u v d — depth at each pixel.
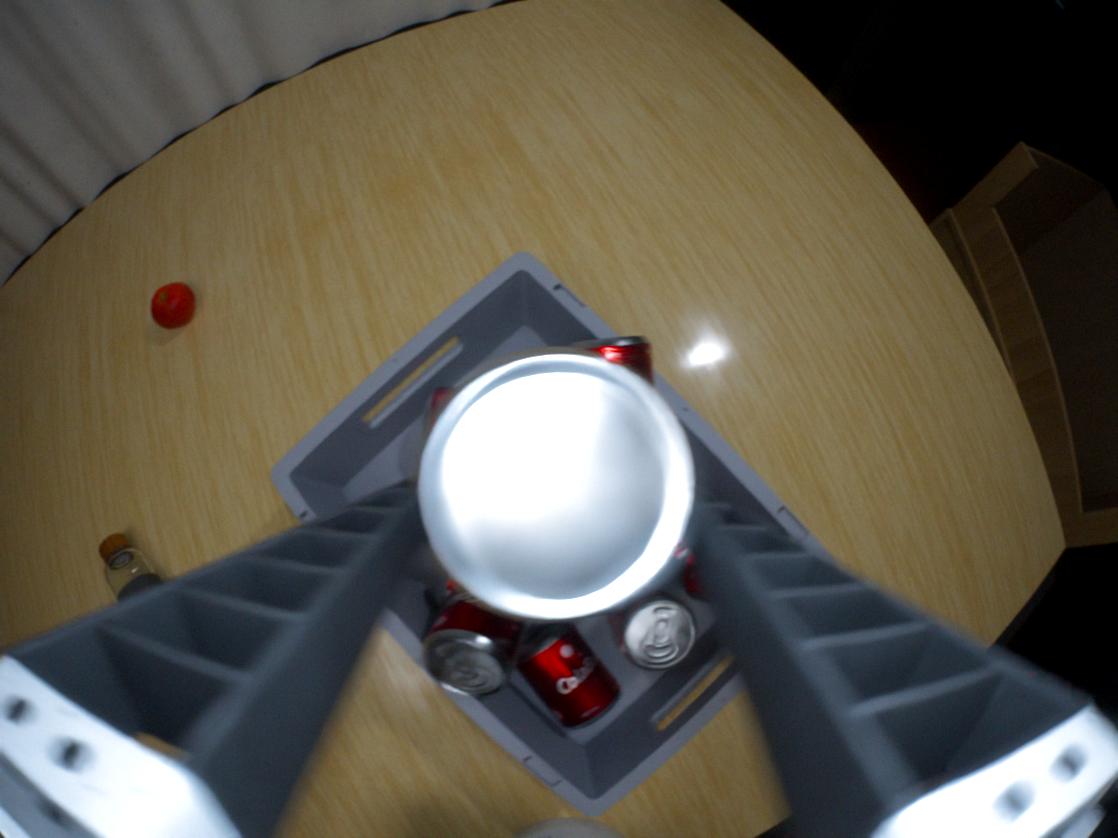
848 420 0.520
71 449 0.494
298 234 0.573
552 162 0.602
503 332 0.511
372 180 0.594
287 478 0.377
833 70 1.347
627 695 0.442
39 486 0.477
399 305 0.547
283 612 0.059
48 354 0.531
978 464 0.506
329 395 0.519
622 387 0.117
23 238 0.543
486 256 0.564
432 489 0.107
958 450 0.511
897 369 0.537
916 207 1.622
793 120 0.643
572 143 0.611
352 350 0.533
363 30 0.655
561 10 0.705
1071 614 1.167
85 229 0.593
